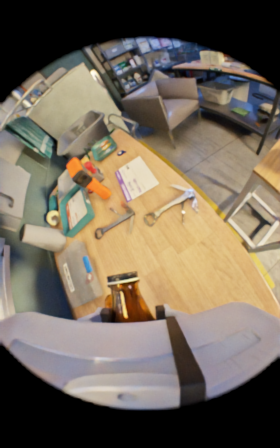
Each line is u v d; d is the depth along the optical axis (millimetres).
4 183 249
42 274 310
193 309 201
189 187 276
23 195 318
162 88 1040
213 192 1104
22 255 277
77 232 365
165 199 290
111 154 428
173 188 291
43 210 475
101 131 565
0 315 118
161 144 1534
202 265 222
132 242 291
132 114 1235
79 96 673
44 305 248
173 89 980
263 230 830
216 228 230
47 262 356
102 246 320
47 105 585
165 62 1388
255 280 171
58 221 431
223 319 62
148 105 945
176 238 256
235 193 1015
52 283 323
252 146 1038
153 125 1227
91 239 341
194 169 1246
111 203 349
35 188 484
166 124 1085
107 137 471
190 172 1254
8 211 237
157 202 296
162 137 1574
